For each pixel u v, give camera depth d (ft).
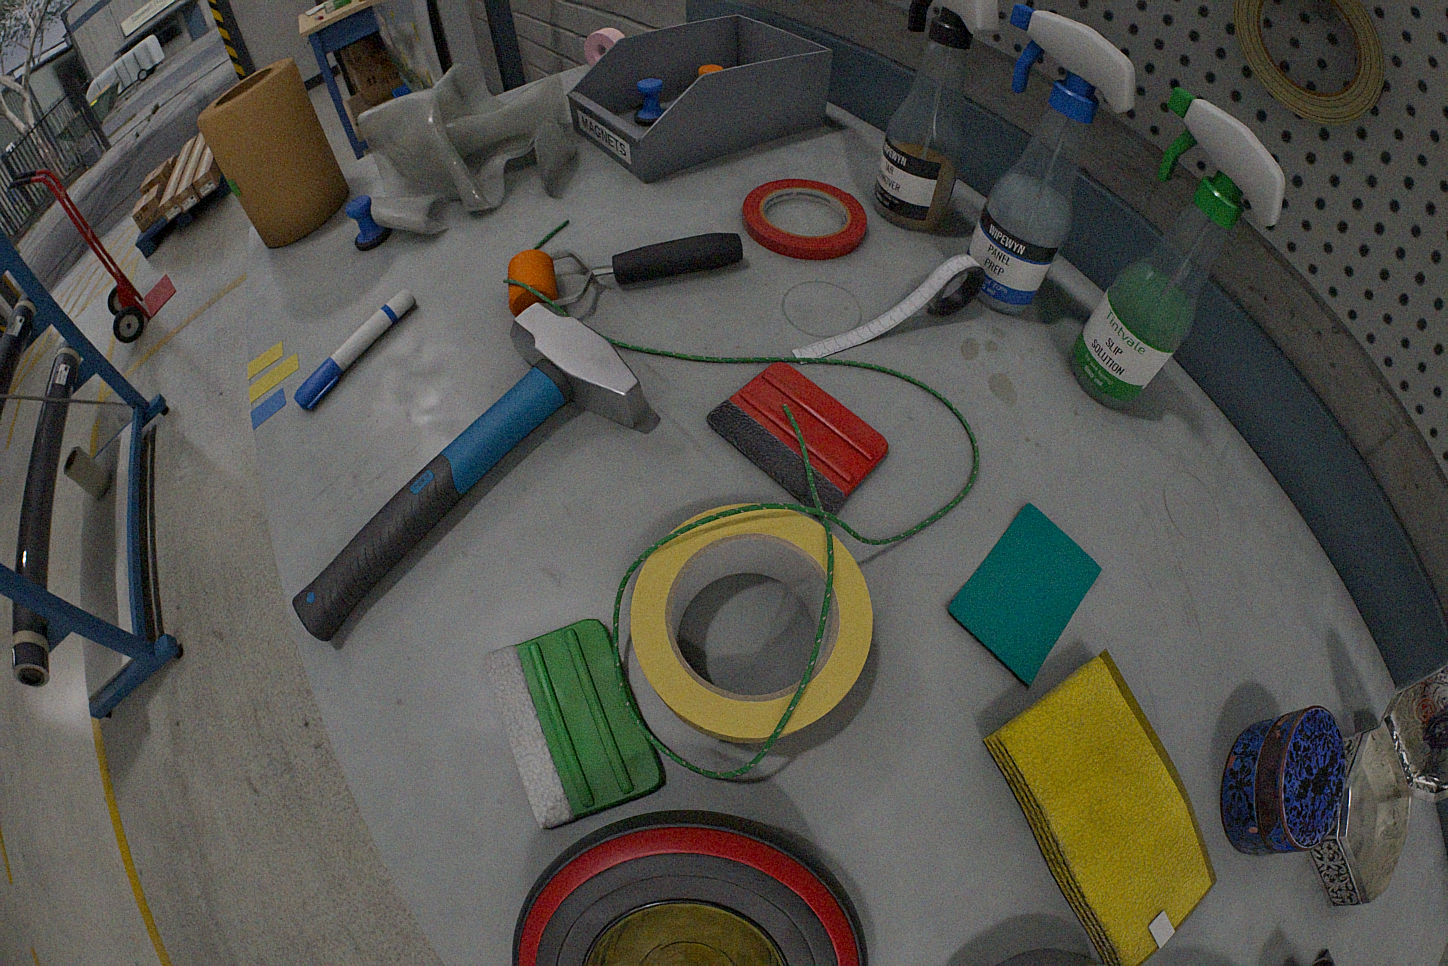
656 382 1.281
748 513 0.947
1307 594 0.983
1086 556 1.047
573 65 3.757
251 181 1.367
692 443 1.205
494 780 0.884
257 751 3.364
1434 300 0.467
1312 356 0.934
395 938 2.796
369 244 1.564
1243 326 1.075
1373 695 0.802
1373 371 0.750
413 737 0.912
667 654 0.839
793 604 1.042
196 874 2.715
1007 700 0.941
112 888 2.335
